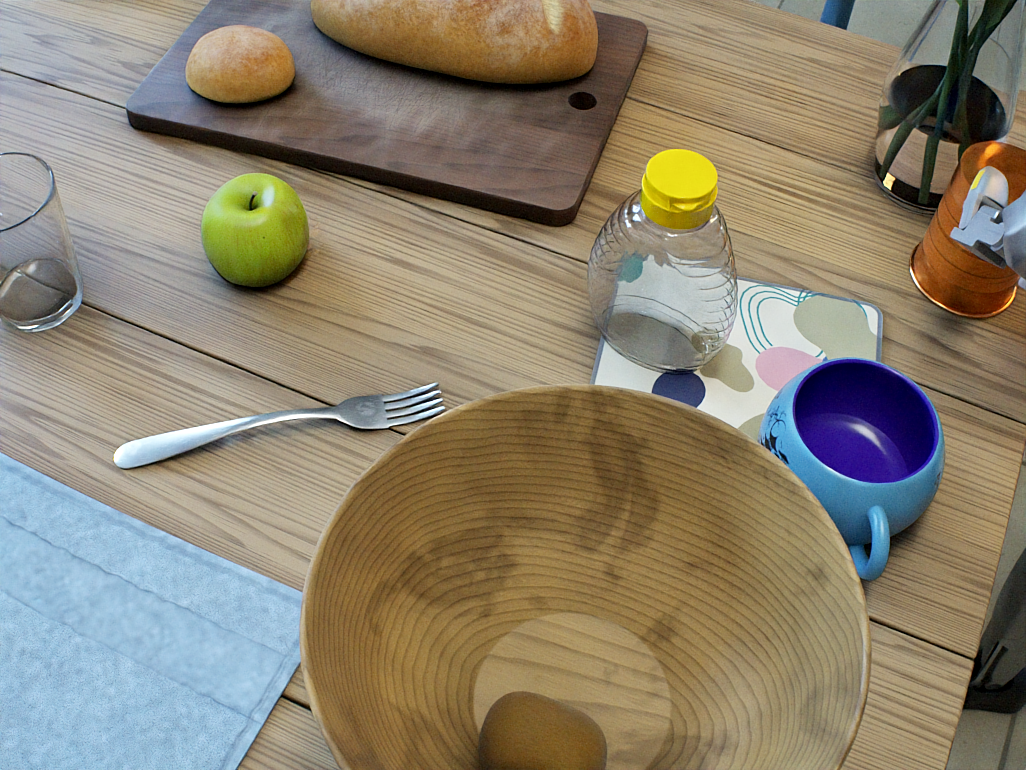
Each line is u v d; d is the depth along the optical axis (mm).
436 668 608
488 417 605
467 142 858
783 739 551
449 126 868
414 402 738
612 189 858
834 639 547
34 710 610
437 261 812
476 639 629
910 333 785
